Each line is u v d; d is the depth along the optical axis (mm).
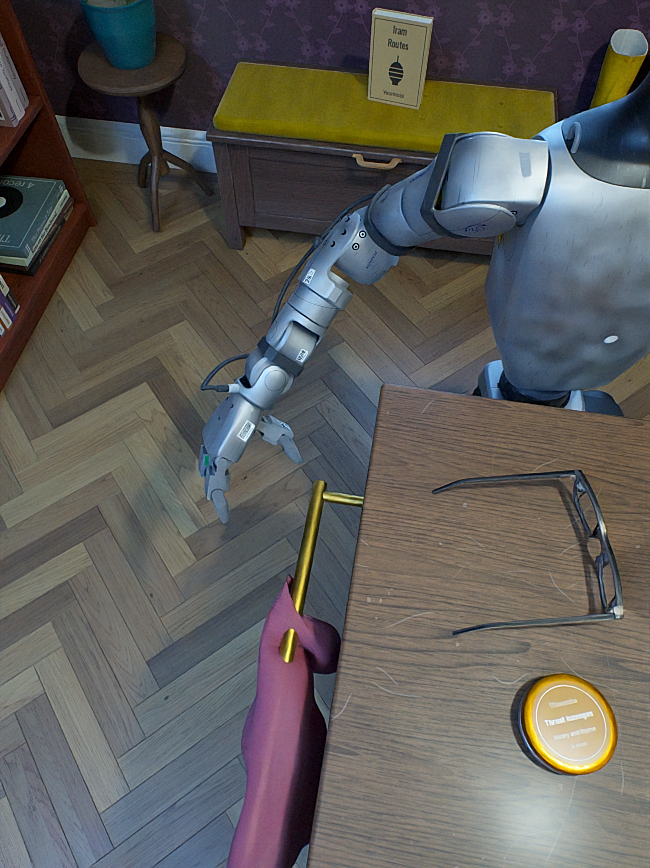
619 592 529
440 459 640
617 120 526
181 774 1283
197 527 1563
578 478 587
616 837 471
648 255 554
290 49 1874
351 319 1916
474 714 516
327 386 1788
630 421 663
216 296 1966
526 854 466
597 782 490
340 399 1763
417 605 562
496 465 636
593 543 592
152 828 1234
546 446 647
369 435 1702
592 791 487
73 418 1731
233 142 1702
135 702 1354
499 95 1719
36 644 1417
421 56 1568
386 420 664
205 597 1472
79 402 1759
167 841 1223
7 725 1330
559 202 535
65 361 1834
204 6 1812
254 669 1388
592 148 529
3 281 1720
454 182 559
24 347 1857
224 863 1204
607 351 677
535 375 724
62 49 1998
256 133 1688
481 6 1689
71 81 2087
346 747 503
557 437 653
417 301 1956
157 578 1496
